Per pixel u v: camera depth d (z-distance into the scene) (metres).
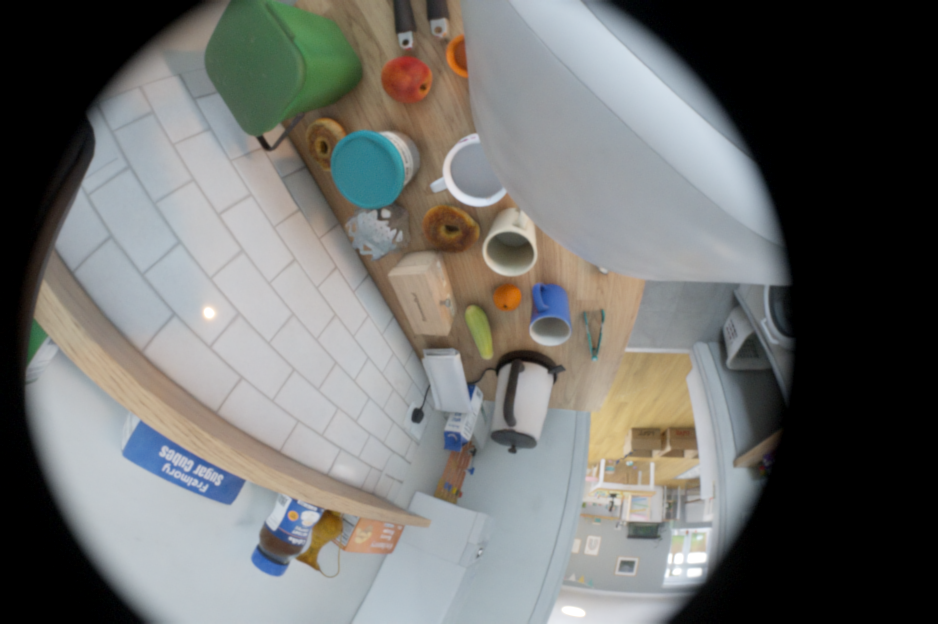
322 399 0.495
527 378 0.542
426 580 0.574
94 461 0.136
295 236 0.426
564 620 1.293
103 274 0.162
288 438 0.422
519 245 0.386
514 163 0.073
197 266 0.280
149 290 0.222
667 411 1.528
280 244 0.400
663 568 1.760
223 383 0.322
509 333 0.567
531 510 0.963
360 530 0.429
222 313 0.320
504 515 1.005
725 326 0.754
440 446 1.026
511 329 0.554
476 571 0.760
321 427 0.491
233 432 0.274
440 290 0.484
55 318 0.062
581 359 0.518
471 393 0.796
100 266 0.156
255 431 0.364
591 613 1.390
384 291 0.643
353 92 0.280
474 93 0.067
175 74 0.154
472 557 0.616
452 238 0.418
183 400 0.208
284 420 0.416
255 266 0.365
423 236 0.466
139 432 0.133
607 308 0.390
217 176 0.280
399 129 0.315
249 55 0.136
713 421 0.680
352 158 0.293
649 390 1.492
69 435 0.111
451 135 0.296
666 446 1.588
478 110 0.075
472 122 0.269
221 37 0.110
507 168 0.087
